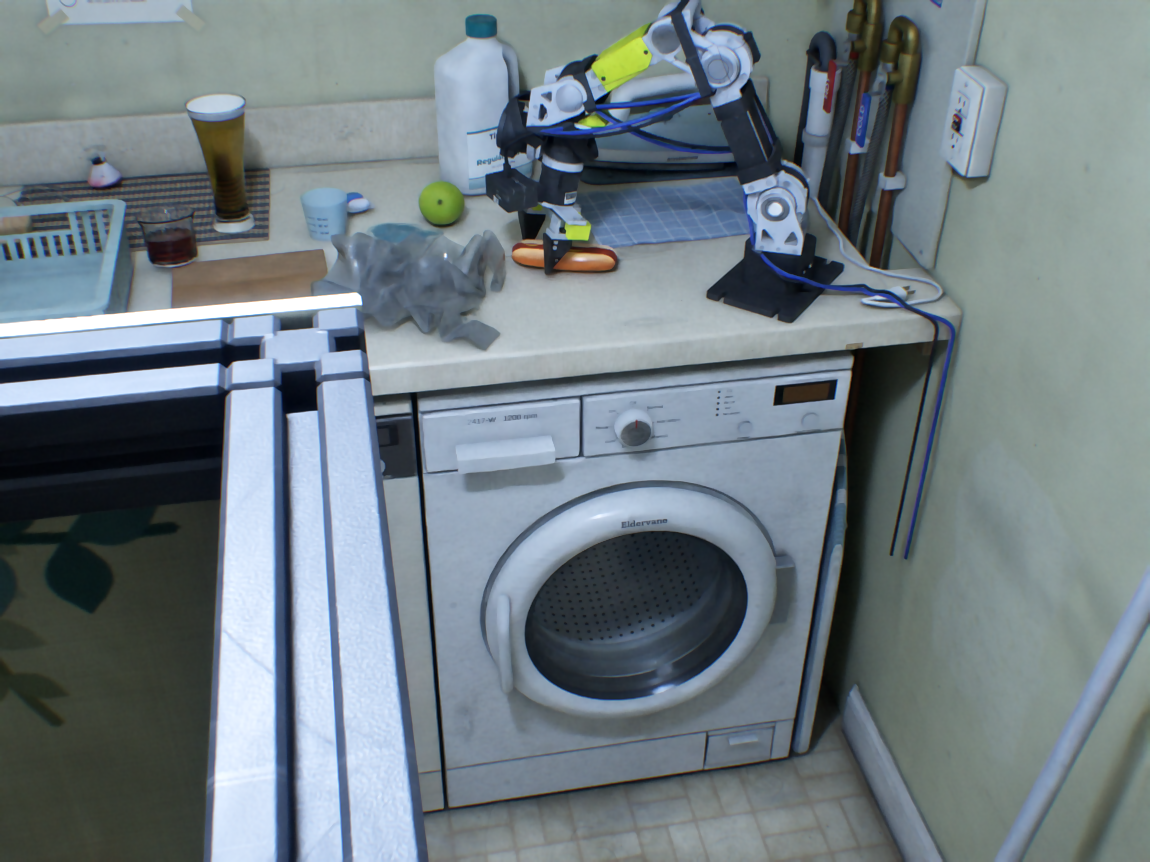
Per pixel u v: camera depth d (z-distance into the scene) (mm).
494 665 1930
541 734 2041
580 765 2108
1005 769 1696
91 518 308
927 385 1723
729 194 1969
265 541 221
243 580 212
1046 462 1511
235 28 1919
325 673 204
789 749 2236
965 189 1639
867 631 2136
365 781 178
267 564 216
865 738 2159
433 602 1833
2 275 1728
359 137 2035
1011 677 1653
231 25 1915
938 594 1846
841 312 1674
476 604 1850
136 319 283
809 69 1996
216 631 204
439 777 2058
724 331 1631
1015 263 1535
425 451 1670
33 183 1978
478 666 1924
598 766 2118
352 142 2038
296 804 183
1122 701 1405
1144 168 1268
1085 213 1378
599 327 1637
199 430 266
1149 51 1242
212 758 182
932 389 1795
